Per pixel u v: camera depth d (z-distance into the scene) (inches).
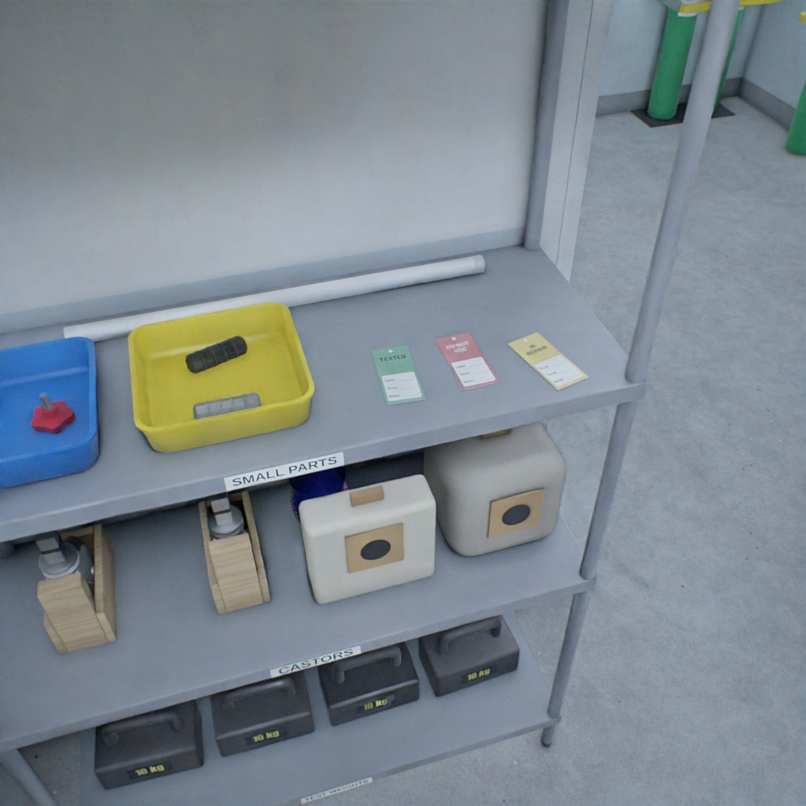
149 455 37.07
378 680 63.63
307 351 42.61
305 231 45.41
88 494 35.35
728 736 69.10
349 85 40.73
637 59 158.42
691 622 77.30
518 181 47.39
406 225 47.10
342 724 64.46
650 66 160.26
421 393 40.00
